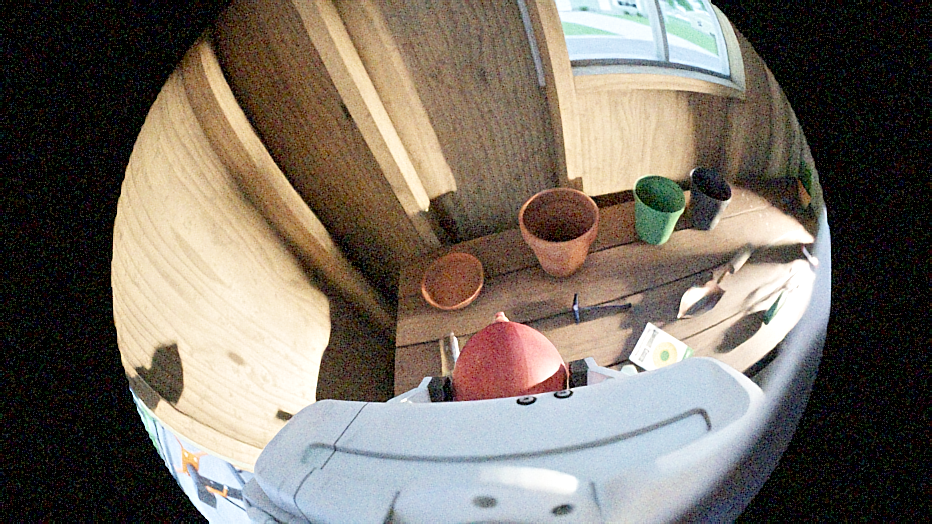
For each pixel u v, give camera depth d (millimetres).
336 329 769
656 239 561
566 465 67
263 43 311
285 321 574
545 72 462
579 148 551
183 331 277
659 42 373
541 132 610
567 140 536
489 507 51
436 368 568
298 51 369
